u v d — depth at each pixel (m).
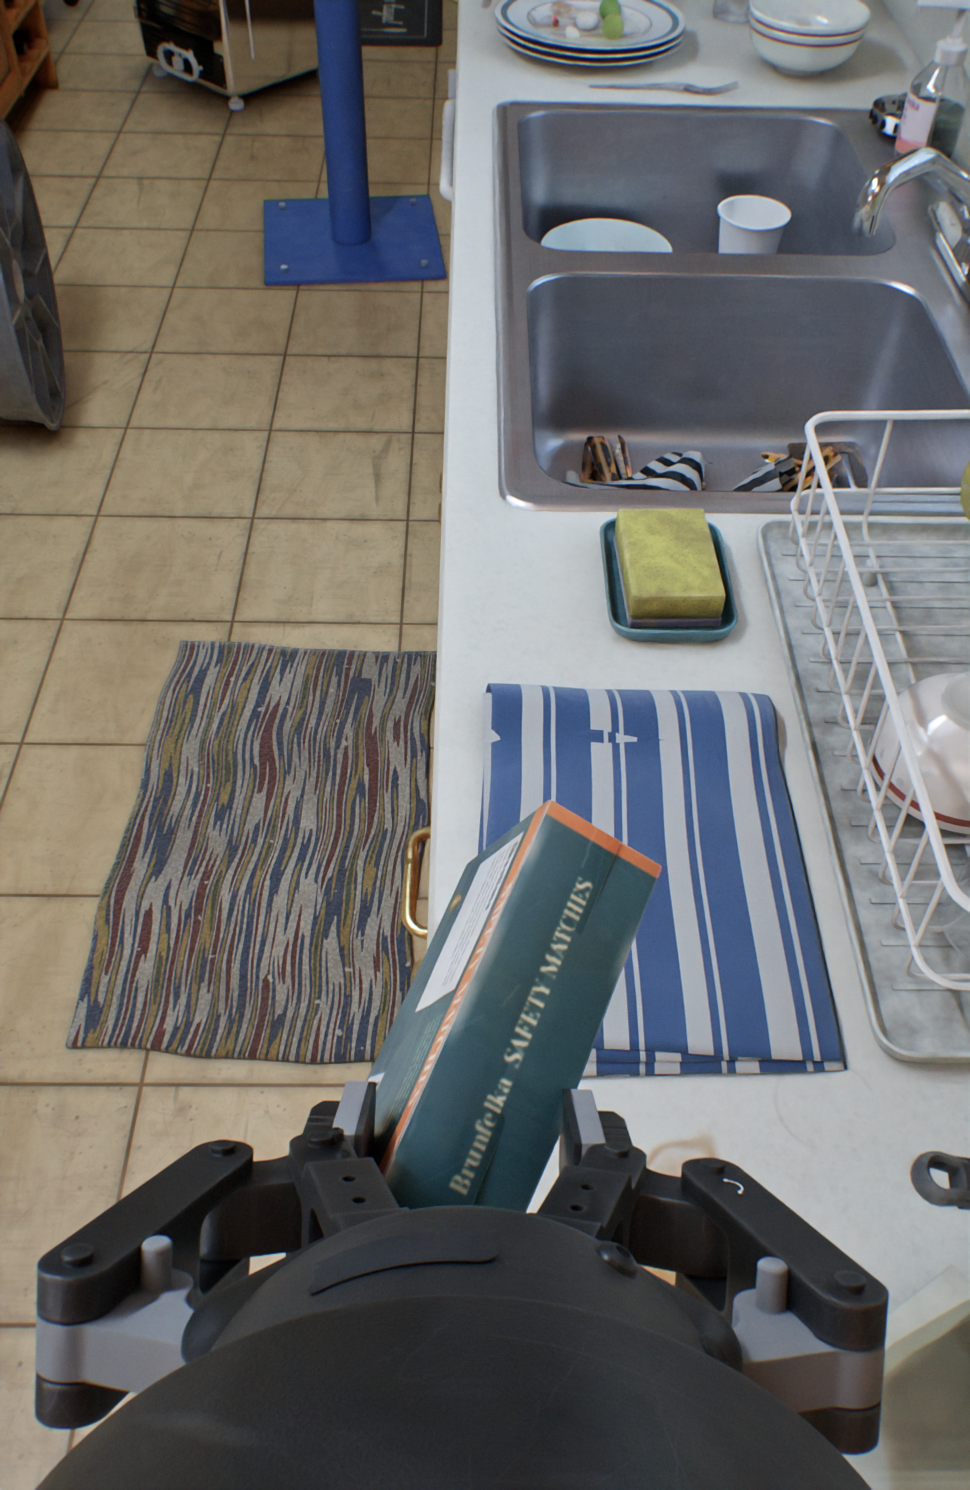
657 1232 0.243
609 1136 0.273
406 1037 0.322
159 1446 0.103
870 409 1.366
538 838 0.311
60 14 4.337
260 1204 0.240
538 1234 0.159
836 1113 0.667
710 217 1.649
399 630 2.271
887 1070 0.685
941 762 0.748
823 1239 0.216
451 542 0.983
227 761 2.038
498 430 1.085
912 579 0.958
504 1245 0.154
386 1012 1.732
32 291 2.613
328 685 2.160
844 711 0.863
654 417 1.390
